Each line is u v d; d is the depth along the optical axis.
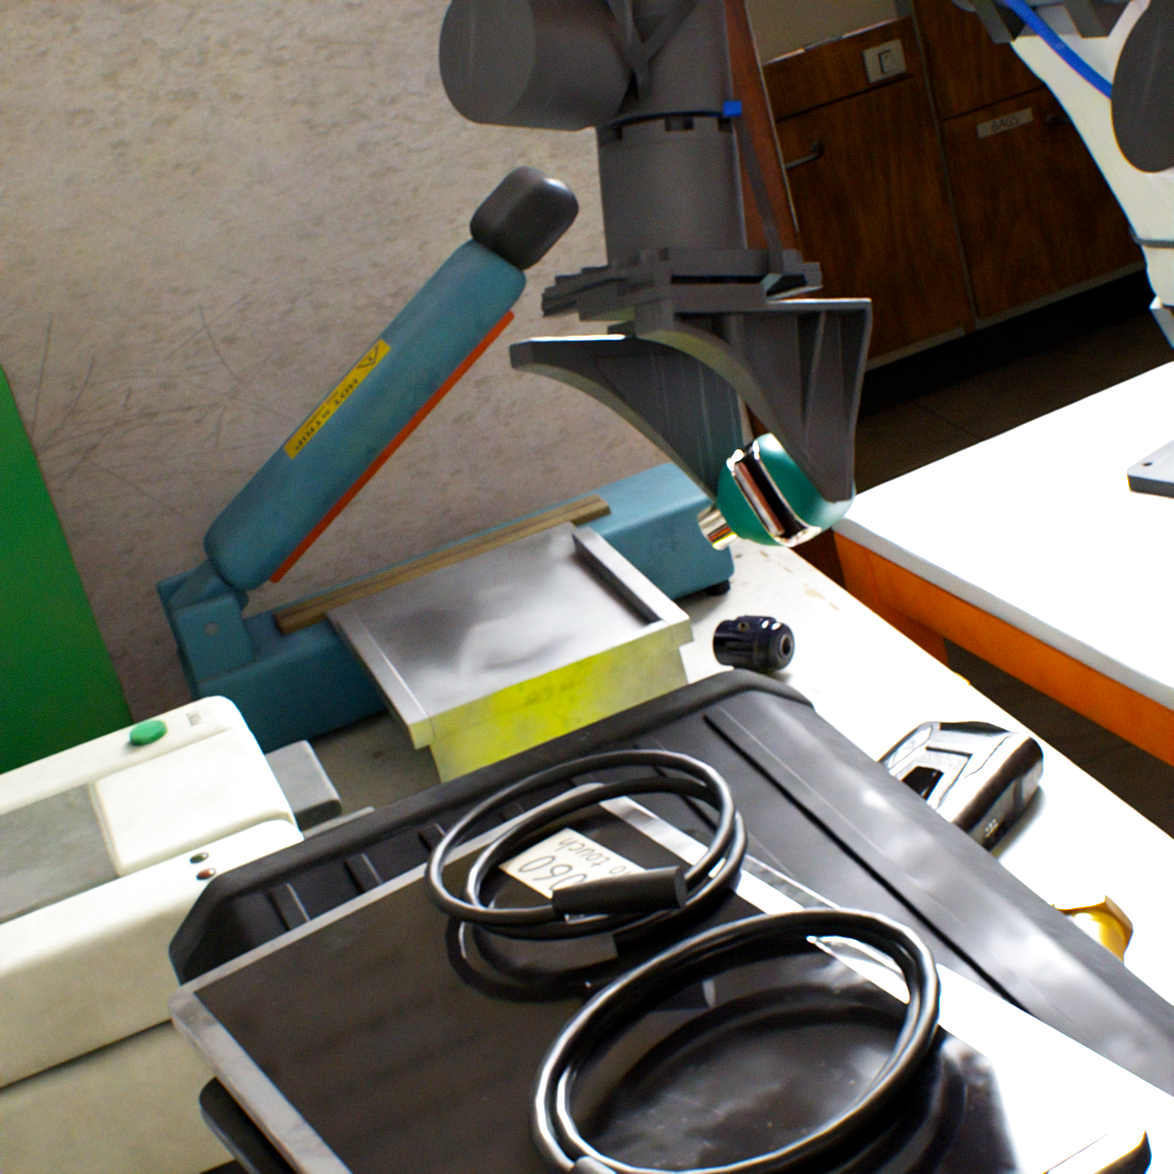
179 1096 0.975
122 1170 0.977
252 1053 0.621
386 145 1.526
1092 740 2.635
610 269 0.921
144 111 1.474
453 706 1.209
